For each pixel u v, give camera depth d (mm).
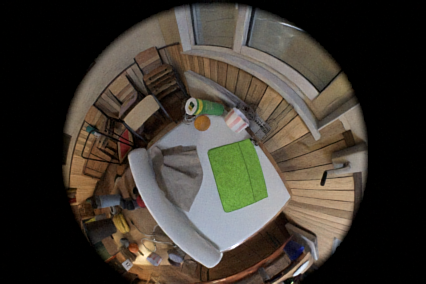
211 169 386
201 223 326
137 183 270
